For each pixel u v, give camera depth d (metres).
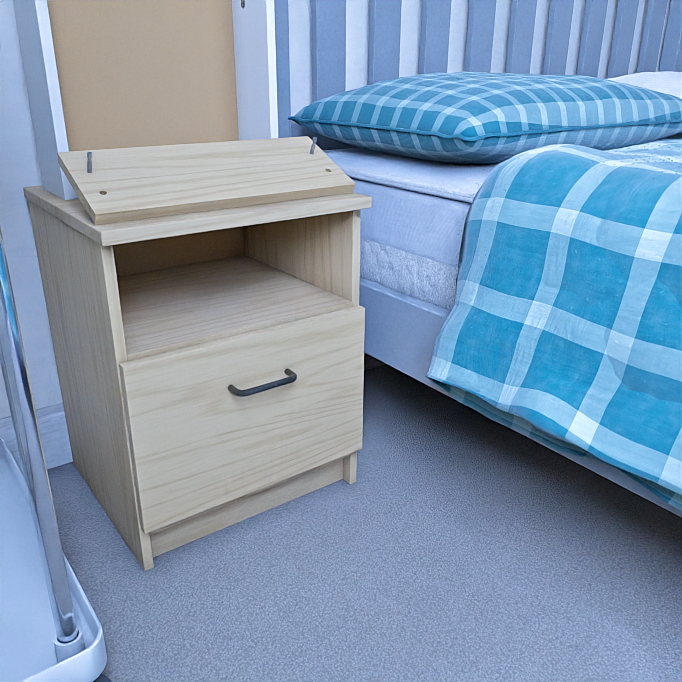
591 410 0.752
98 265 0.839
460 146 0.943
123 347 0.872
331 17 1.273
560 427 0.758
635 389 0.717
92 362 0.975
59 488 1.200
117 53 1.055
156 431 0.920
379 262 1.138
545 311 0.789
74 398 1.132
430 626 0.908
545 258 0.782
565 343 0.768
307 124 1.215
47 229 1.017
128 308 1.046
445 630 0.902
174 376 0.910
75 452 1.231
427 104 1.011
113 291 0.841
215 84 1.164
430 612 0.932
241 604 0.944
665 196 0.684
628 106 1.149
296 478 1.161
